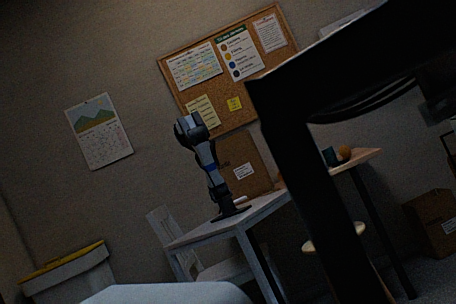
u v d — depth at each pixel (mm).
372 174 2921
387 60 347
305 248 2320
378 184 2921
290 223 2952
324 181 412
